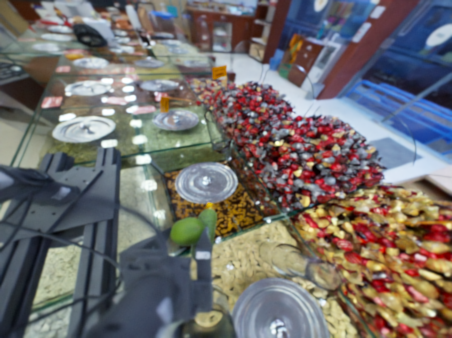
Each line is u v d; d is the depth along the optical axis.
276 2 2.815
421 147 2.113
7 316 0.203
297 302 0.276
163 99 0.546
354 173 0.330
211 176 0.436
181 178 0.411
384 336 0.250
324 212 0.331
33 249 0.256
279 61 3.420
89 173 0.333
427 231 0.262
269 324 0.252
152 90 0.708
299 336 0.248
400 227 0.258
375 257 0.245
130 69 0.838
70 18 1.452
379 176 0.337
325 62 2.545
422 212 0.276
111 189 0.324
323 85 2.552
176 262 0.154
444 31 1.619
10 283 0.220
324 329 0.251
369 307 0.241
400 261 0.223
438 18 1.620
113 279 0.255
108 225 0.288
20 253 0.243
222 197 0.388
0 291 0.213
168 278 0.081
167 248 0.088
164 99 0.550
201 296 0.164
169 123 0.576
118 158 0.415
